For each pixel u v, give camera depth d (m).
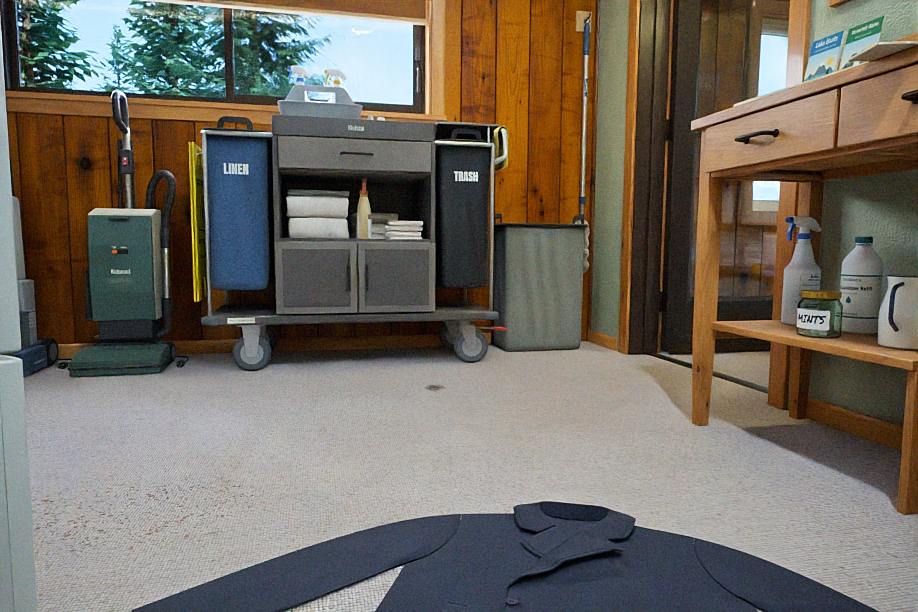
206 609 0.825
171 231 2.755
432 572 0.924
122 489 1.248
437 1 2.909
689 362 2.677
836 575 0.935
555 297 2.924
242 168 2.332
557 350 2.969
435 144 2.459
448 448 1.514
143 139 2.693
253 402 1.948
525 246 2.856
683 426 1.713
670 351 2.841
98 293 2.399
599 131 3.122
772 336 1.460
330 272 2.388
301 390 2.114
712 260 1.668
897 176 1.527
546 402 1.970
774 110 1.380
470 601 0.847
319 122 2.338
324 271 2.383
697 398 1.715
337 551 0.984
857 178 1.639
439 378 2.321
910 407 1.132
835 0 1.676
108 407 1.878
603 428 1.690
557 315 2.939
